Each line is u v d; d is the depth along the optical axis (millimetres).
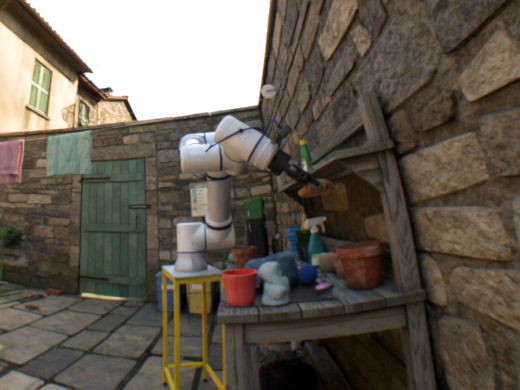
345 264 663
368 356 720
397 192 617
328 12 1114
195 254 1536
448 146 455
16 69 7244
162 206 3841
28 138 5117
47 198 4466
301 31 1556
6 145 2943
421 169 552
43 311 2772
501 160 312
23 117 7171
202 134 1558
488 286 308
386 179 645
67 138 2751
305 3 1363
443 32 446
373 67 785
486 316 303
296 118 1924
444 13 434
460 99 422
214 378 1200
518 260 264
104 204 4132
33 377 1383
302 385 782
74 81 10109
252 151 848
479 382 275
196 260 1515
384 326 485
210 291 2789
